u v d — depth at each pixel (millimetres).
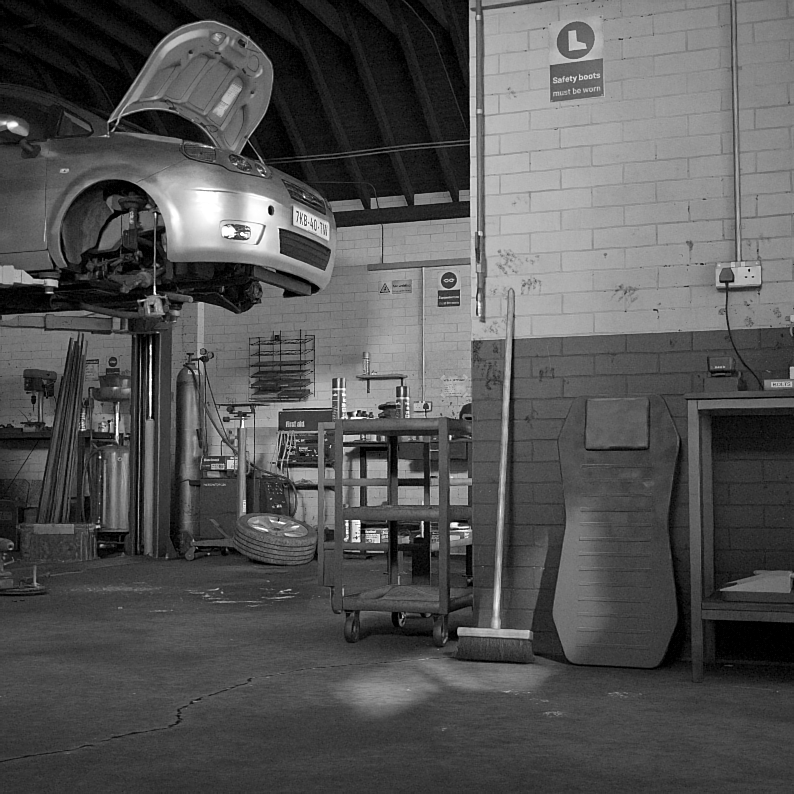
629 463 4088
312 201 7400
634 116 4269
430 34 8824
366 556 9167
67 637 4718
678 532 4126
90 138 6987
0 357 11413
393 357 10043
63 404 10415
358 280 10196
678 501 4132
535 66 4406
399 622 4996
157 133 10007
